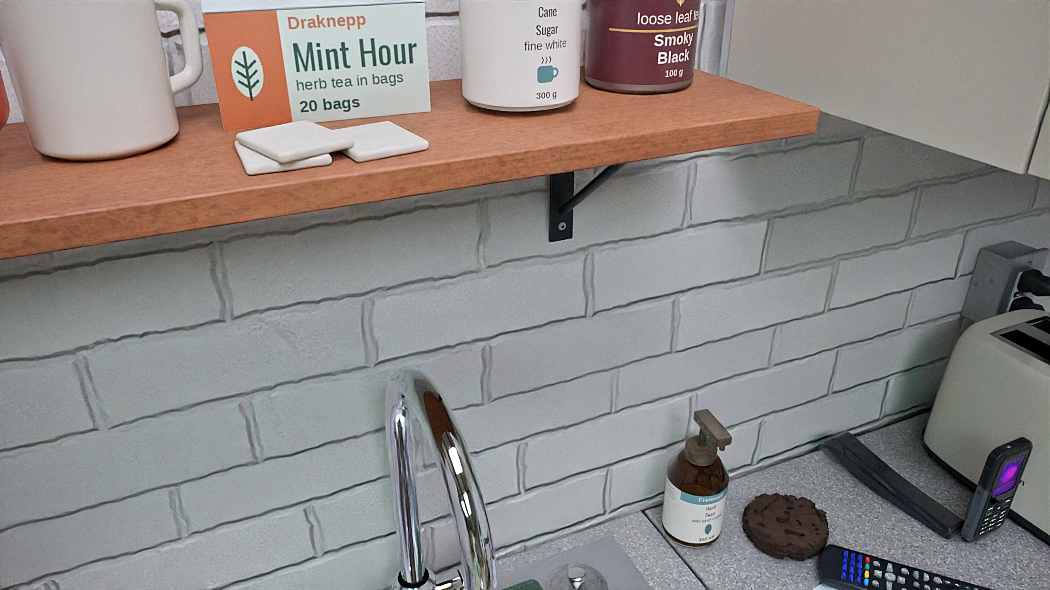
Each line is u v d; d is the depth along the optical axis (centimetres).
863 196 89.5
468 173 44.9
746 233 84.3
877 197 90.6
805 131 54.4
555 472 87.7
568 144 46.9
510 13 48.7
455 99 56.6
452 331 73.6
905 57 53.1
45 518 64.6
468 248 70.5
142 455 65.8
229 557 74.0
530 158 46.2
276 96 49.5
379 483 77.8
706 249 82.8
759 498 93.2
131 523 68.1
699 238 81.7
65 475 63.7
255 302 64.2
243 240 61.6
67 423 61.9
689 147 50.8
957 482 98.1
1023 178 100.8
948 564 86.3
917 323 104.7
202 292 62.0
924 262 99.6
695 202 79.4
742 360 92.9
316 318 67.1
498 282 73.5
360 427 73.9
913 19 51.9
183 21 48.4
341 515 77.5
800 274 90.7
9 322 56.9
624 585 83.6
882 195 90.8
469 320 73.9
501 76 50.6
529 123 50.7
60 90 41.4
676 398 90.9
